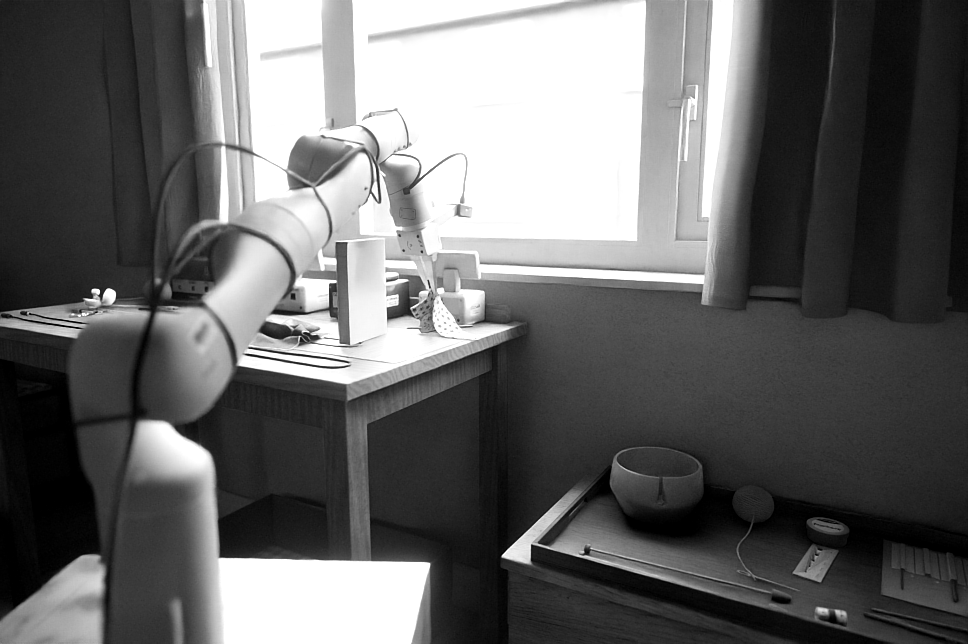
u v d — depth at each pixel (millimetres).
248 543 1840
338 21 1792
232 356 587
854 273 1117
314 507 1819
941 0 917
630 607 988
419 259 1275
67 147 2287
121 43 1822
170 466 556
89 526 2133
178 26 1738
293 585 741
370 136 1014
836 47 966
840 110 983
